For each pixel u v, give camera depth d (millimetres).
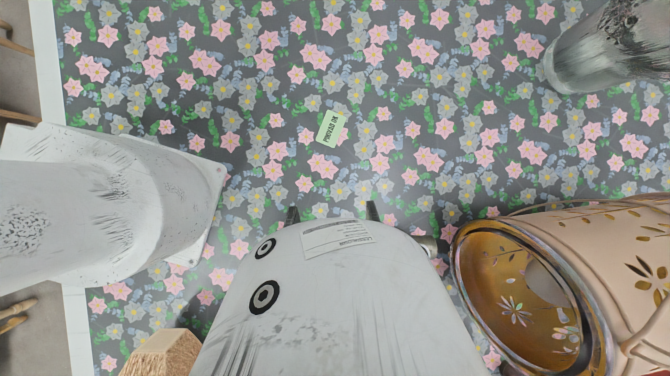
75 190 126
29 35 1023
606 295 113
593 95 241
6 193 99
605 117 242
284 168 236
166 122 231
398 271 52
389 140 237
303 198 237
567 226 147
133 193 157
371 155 237
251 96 232
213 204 229
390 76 235
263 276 53
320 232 61
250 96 232
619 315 110
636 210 160
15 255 99
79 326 240
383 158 238
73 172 134
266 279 52
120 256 159
